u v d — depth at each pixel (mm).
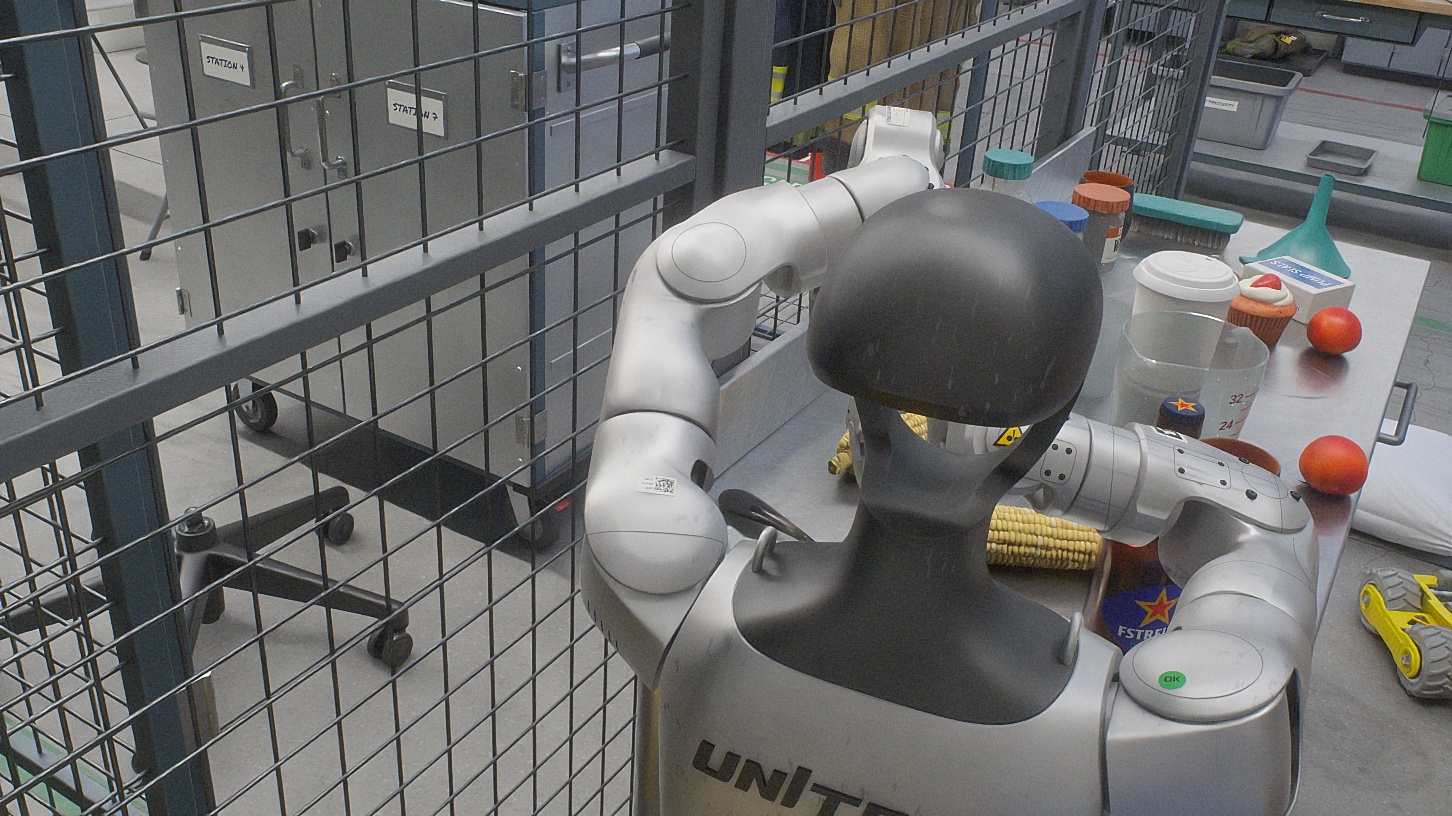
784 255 739
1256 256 1717
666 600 610
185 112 2508
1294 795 571
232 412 673
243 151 2461
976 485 565
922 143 801
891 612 542
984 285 463
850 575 554
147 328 3347
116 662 2192
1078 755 531
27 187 733
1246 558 641
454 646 2286
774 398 1175
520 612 2385
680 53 953
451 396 2410
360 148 2291
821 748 554
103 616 2298
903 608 541
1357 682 2358
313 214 2422
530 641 2312
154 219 4041
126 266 798
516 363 2286
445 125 2160
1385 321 1541
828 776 557
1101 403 1296
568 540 2604
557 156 2177
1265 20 4416
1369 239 4628
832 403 1258
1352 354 1446
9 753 615
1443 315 4013
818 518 1071
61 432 571
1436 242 4646
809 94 1169
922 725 536
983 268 466
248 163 2466
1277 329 1436
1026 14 1598
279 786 795
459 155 2172
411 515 2649
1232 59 7194
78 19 538
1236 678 541
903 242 480
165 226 3994
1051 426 555
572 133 2194
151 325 3365
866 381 475
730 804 588
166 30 2447
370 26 2169
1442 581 2467
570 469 2478
